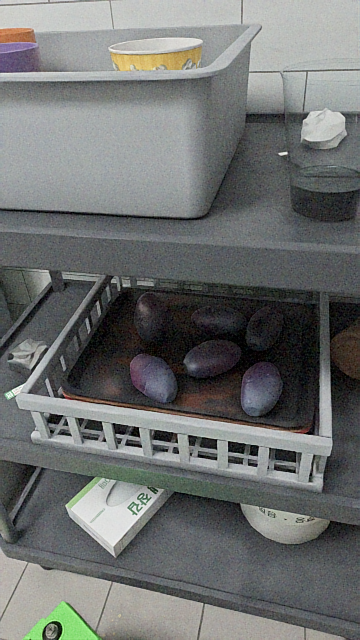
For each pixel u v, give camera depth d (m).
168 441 0.654
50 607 0.953
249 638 0.890
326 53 0.673
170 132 0.390
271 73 0.705
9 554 0.891
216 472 0.596
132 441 0.645
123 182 0.430
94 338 0.772
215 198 0.482
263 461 0.560
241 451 0.634
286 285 0.386
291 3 0.648
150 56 0.515
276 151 0.591
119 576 0.833
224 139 0.480
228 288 0.893
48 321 0.900
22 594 0.976
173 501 0.950
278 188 0.494
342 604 0.784
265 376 0.621
